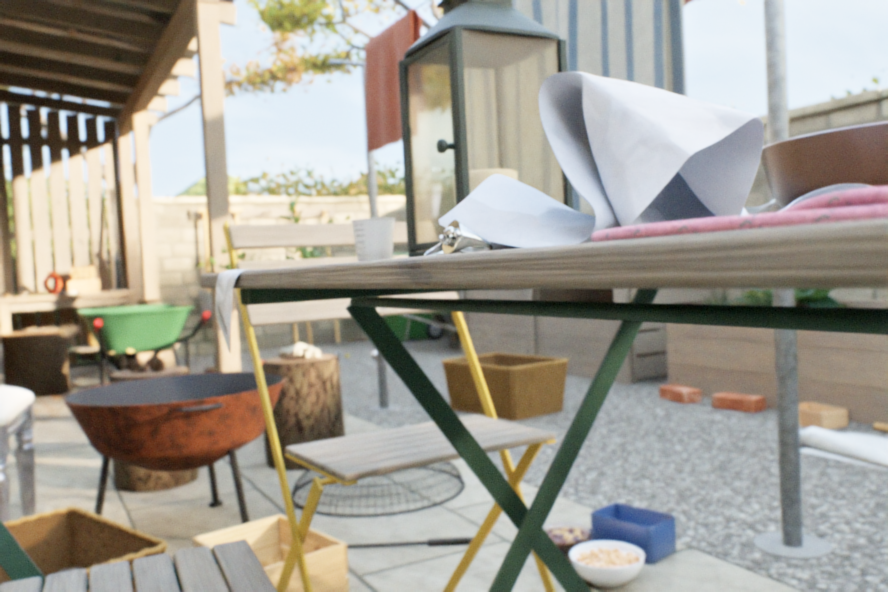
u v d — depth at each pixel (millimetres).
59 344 5318
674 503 2302
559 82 424
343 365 6138
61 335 5343
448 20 774
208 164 3811
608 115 389
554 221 421
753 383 3700
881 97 3900
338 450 1214
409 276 392
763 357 3640
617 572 1690
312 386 2916
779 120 1867
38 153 6811
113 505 2579
